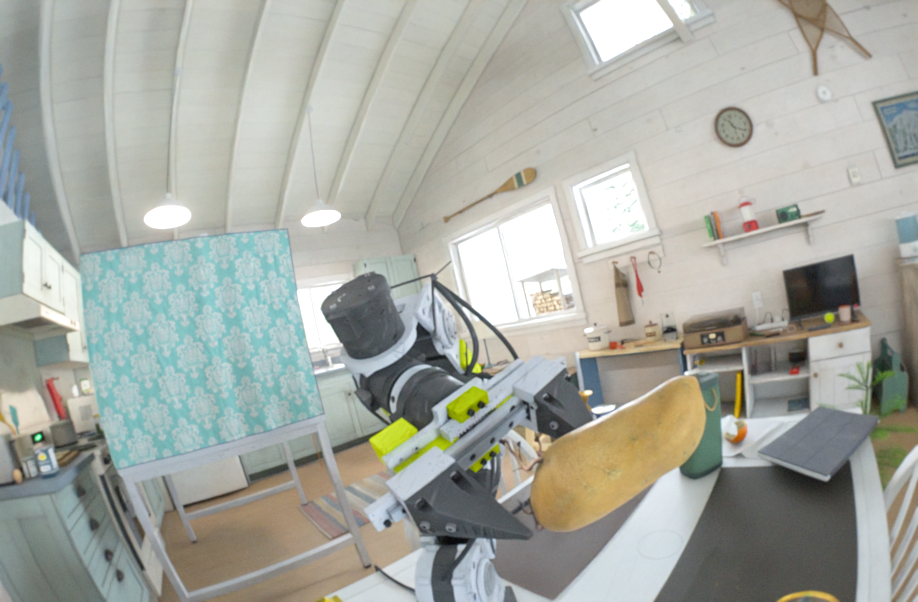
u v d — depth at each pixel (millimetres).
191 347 1264
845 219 1470
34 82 1064
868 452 355
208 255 1360
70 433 1258
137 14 1411
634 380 2939
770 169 1839
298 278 4274
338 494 1582
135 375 1080
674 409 146
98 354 973
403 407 288
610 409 970
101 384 961
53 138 1543
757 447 597
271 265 1552
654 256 2645
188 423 1193
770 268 1972
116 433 967
